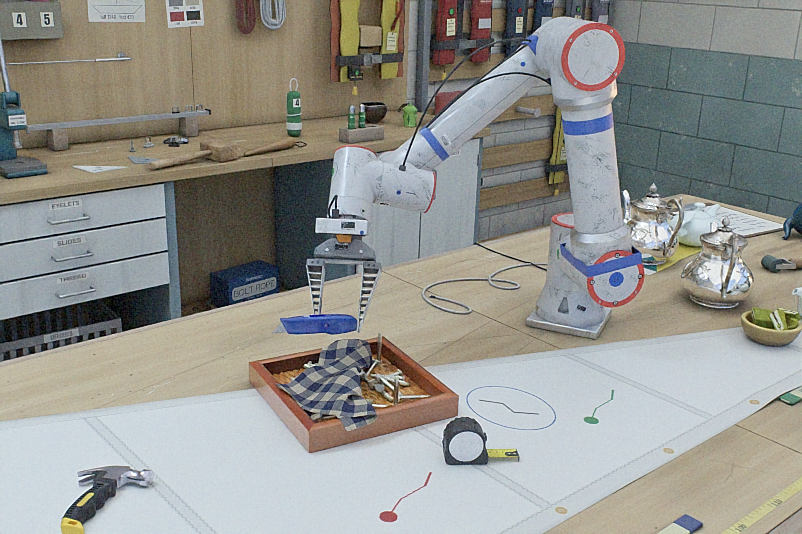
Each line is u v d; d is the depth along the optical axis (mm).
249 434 1437
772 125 4430
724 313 2010
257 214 3811
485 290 2099
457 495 1293
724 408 1577
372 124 3506
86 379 1603
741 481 1356
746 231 2626
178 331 1816
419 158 1709
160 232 2924
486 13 4274
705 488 1334
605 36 1535
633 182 5120
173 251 2995
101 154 3063
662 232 2279
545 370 1698
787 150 4396
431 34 4200
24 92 3052
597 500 1293
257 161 3080
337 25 3704
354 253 1553
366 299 1548
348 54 3749
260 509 1245
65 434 1420
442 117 1714
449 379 1648
